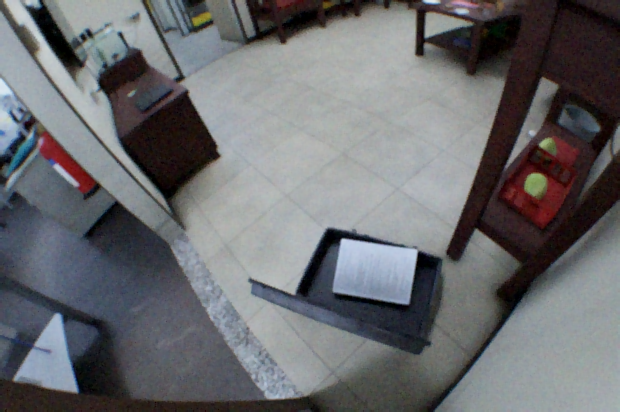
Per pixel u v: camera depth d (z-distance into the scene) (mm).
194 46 3204
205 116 1881
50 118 507
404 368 940
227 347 1028
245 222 1306
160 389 954
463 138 1450
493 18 1391
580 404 209
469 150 1400
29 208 1922
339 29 2546
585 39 265
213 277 1182
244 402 475
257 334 1045
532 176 805
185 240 1301
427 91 1711
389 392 906
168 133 1216
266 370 976
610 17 191
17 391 92
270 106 1795
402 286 1020
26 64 325
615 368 193
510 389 419
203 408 338
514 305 938
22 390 97
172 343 1049
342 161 1430
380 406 887
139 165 1269
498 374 545
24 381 634
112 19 1376
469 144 1423
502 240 826
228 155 1577
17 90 347
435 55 2017
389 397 898
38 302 771
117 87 1521
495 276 1061
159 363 1009
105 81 1402
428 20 2578
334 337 1016
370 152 1444
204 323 1083
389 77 1841
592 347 265
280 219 1291
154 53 1976
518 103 456
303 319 1059
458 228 942
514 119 492
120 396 937
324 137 1543
